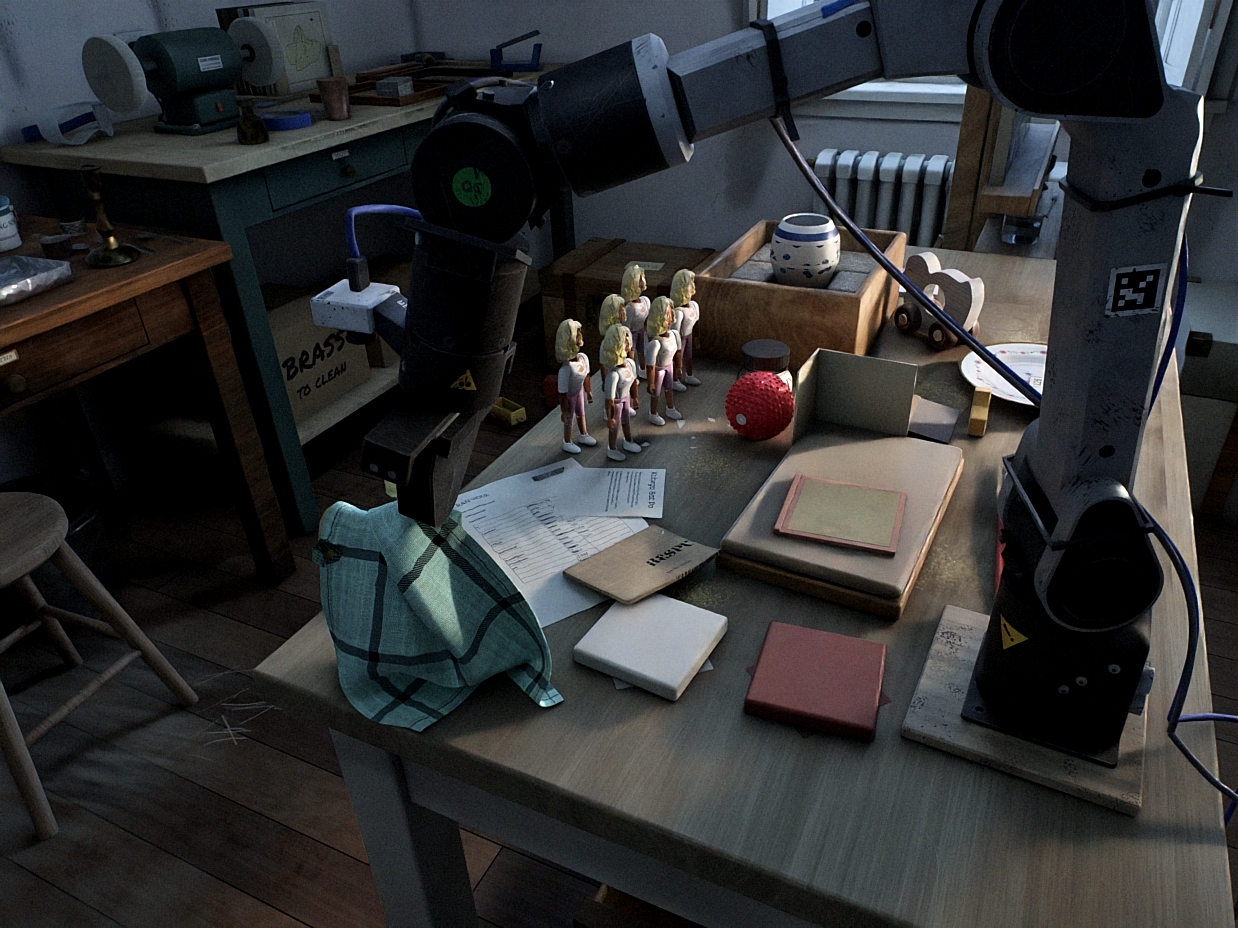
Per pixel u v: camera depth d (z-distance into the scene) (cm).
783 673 60.1
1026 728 55.3
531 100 40.7
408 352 47.2
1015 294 122.4
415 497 54.7
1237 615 179.4
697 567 69.9
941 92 236.7
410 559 55.2
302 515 212.4
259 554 195.9
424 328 45.6
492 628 59.4
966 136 144.1
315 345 222.6
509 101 40.4
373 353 248.9
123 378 217.6
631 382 84.5
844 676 59.6
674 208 290.2
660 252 279.1
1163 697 58.9
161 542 215.0
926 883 48.1
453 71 261.8
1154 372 43.8
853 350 99.1
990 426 91.0
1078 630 49.8
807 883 48.4
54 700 170.7
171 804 149.0
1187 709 57.9
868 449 82.4
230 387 175.7
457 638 57.4
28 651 183.0
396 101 216.4
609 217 302.2
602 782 54.6
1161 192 39.0
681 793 53.7
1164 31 222.8
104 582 189.9
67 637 174.0
